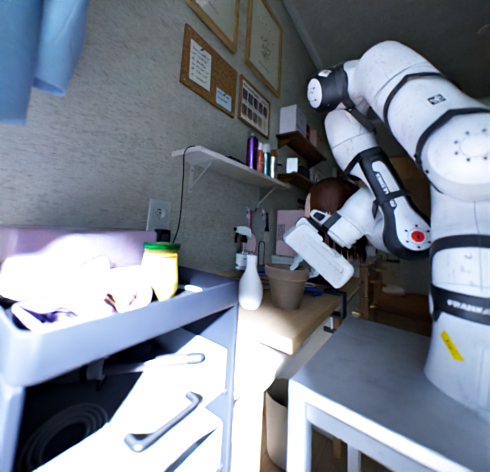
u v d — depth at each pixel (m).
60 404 0.375
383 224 0.526
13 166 0.489
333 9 1.734
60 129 0.558
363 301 1.426
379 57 0.454
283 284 0.571
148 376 0.457
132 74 0.712
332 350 0.428
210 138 0.993
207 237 0.961
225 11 1.088
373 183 0.533
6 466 0.193
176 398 0.345
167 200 0.804
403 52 0.434
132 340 0.280
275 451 0.961
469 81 2.415
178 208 0.842
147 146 0.747
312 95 0.578
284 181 1.460
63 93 0.364
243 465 0.453
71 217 0.571
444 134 0.321
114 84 0.666
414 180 4.292
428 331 2.444
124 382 0.436
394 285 4.164
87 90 0.608
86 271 0.386
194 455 0.371
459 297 0.333
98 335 0.250
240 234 1.154
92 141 0.615
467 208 0.383
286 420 0.949
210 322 0.489
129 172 0.695
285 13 1.694
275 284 0.585
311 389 0.318
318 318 0.548
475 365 0.303
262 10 1.385
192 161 0.855
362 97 0.561
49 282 0.382
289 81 1.719
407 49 0.438
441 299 0.355
